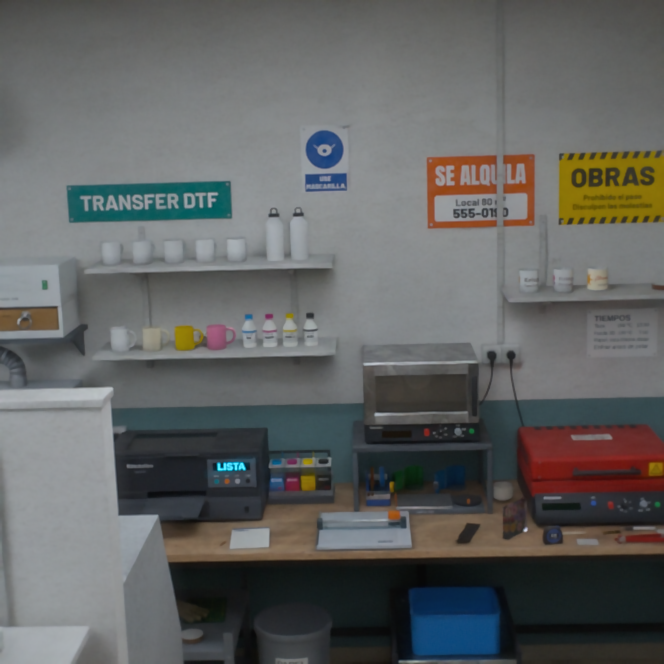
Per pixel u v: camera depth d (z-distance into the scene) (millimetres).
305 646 4545
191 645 4535
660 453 4468
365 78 4743
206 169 4834
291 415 5028
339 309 4932
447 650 4465
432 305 4917
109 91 4784
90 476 2278
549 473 4472
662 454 4460
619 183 4789
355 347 4962
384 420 4576
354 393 5001
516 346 4897
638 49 4689
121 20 4728
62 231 4903
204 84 4767
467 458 5042
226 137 4806
